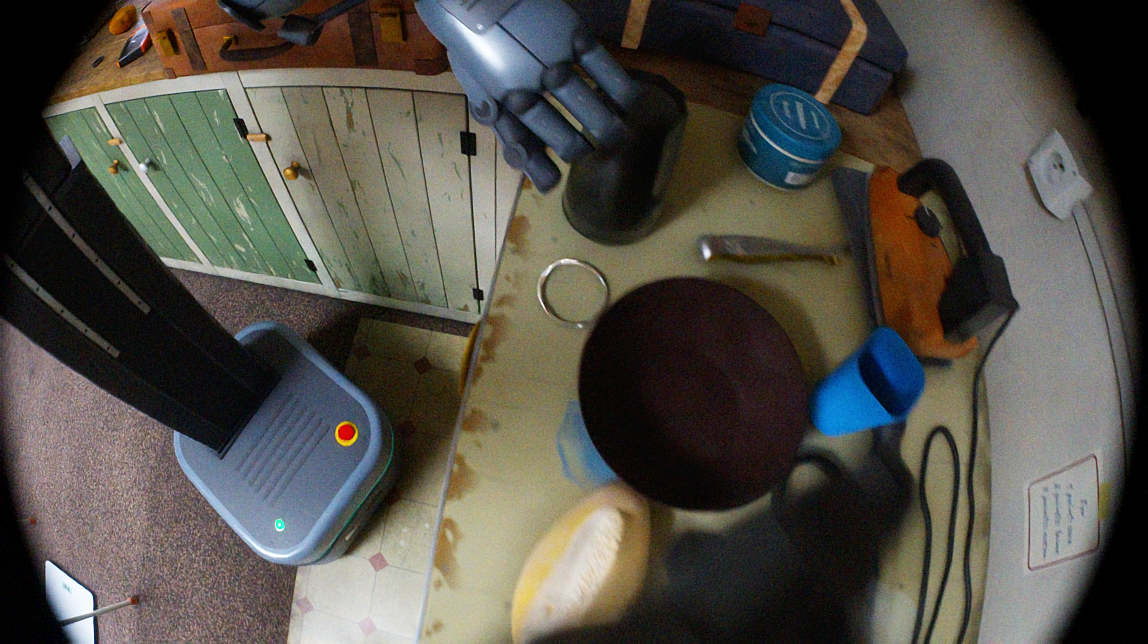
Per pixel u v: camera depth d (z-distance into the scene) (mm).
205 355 744
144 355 597
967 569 378
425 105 687
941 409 449
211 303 1298
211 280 1325
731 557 54
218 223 1052
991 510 413
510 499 381
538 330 433
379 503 1118
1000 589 354
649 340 429
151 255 529
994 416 446
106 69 571
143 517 1038
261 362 995
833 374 389
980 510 410
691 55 616
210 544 1055
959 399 456
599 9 567
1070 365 328
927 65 601
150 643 897
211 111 695
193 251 1204
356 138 763
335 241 1075
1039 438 361
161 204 985
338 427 973
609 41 624
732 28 558
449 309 1306
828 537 56
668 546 112
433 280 1177
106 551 967
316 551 902
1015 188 427
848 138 613
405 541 1139
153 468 1097
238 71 614
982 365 441
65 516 964
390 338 1320
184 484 1100
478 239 998
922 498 405
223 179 886
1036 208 389
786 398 397
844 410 373
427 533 1152
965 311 360
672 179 510
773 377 409
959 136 540
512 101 264
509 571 361
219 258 1225
